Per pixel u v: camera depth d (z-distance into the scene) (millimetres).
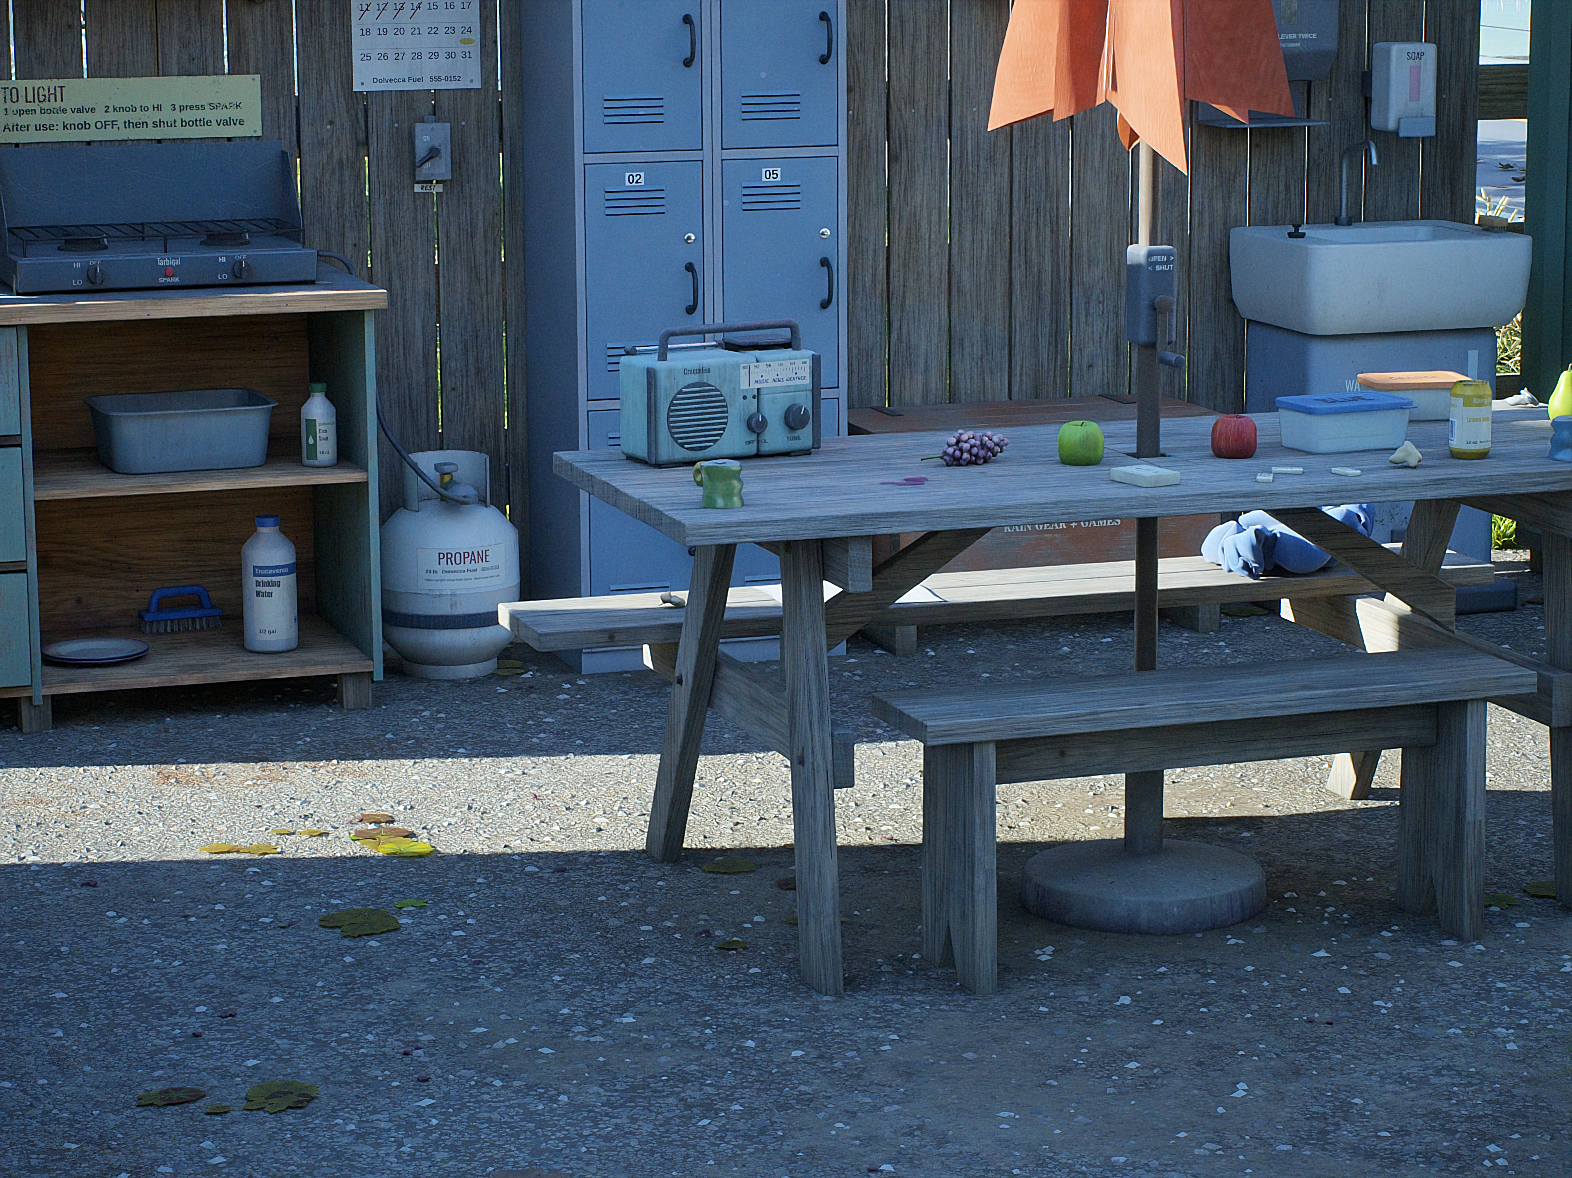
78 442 8224
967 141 8783
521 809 7096
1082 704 5938
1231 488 5961
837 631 6251
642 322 8168
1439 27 9108
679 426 6182
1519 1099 5409
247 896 6506
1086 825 6954
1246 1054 5619
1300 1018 5792
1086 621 8810
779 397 6270
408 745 7615
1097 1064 5577
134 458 7837
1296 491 5987
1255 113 8979
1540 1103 5391
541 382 8428
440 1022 5797
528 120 8390
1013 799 7149
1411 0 9074
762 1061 5600
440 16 8346
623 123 8080
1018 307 8893
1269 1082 5490
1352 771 7107
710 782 7295
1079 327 8948
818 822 5914
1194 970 6044
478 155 8428
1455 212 9205
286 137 8287
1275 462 6214
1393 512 8816
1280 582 6950
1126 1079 5508
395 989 5968
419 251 8424
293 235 8058
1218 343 9068
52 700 8044
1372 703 6063
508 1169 5136
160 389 8261
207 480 7775
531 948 6189
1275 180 9043
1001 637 8635
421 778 7340
